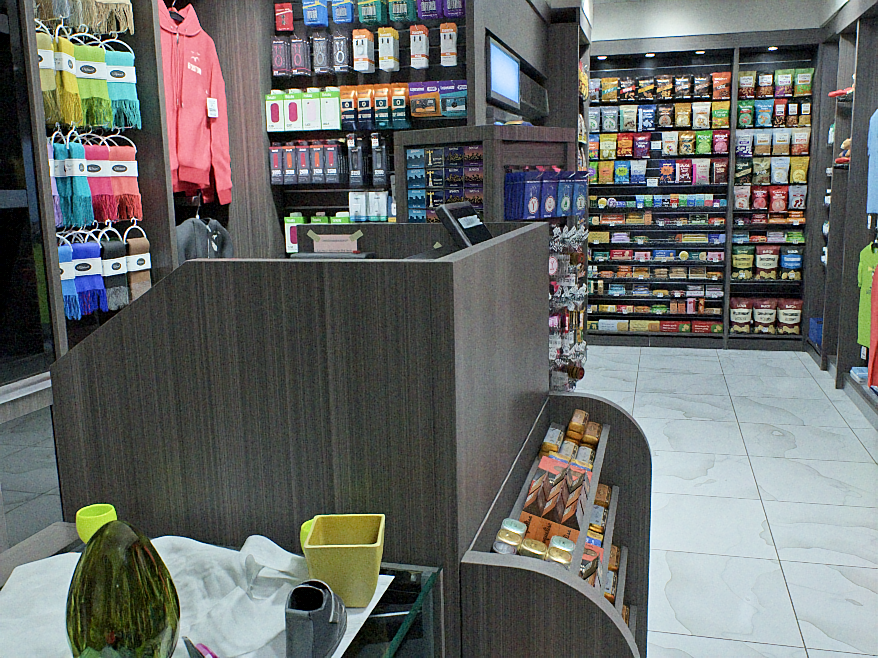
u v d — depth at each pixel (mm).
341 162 3674
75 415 1198
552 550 1152
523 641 1079
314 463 1111
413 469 1075
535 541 1165
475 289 1138
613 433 1880
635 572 1927
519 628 1077
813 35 6304
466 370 1097
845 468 4079
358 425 1084
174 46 3343
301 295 1071
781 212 6727
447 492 1069
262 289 1084
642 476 1881
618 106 6947
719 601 2838
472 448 1145
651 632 2656
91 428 1195
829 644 2560
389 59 3504
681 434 4677
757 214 6806
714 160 6788
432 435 1060
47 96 2577
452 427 1050
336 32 3542
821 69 6343
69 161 2678
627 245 7266
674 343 7006
